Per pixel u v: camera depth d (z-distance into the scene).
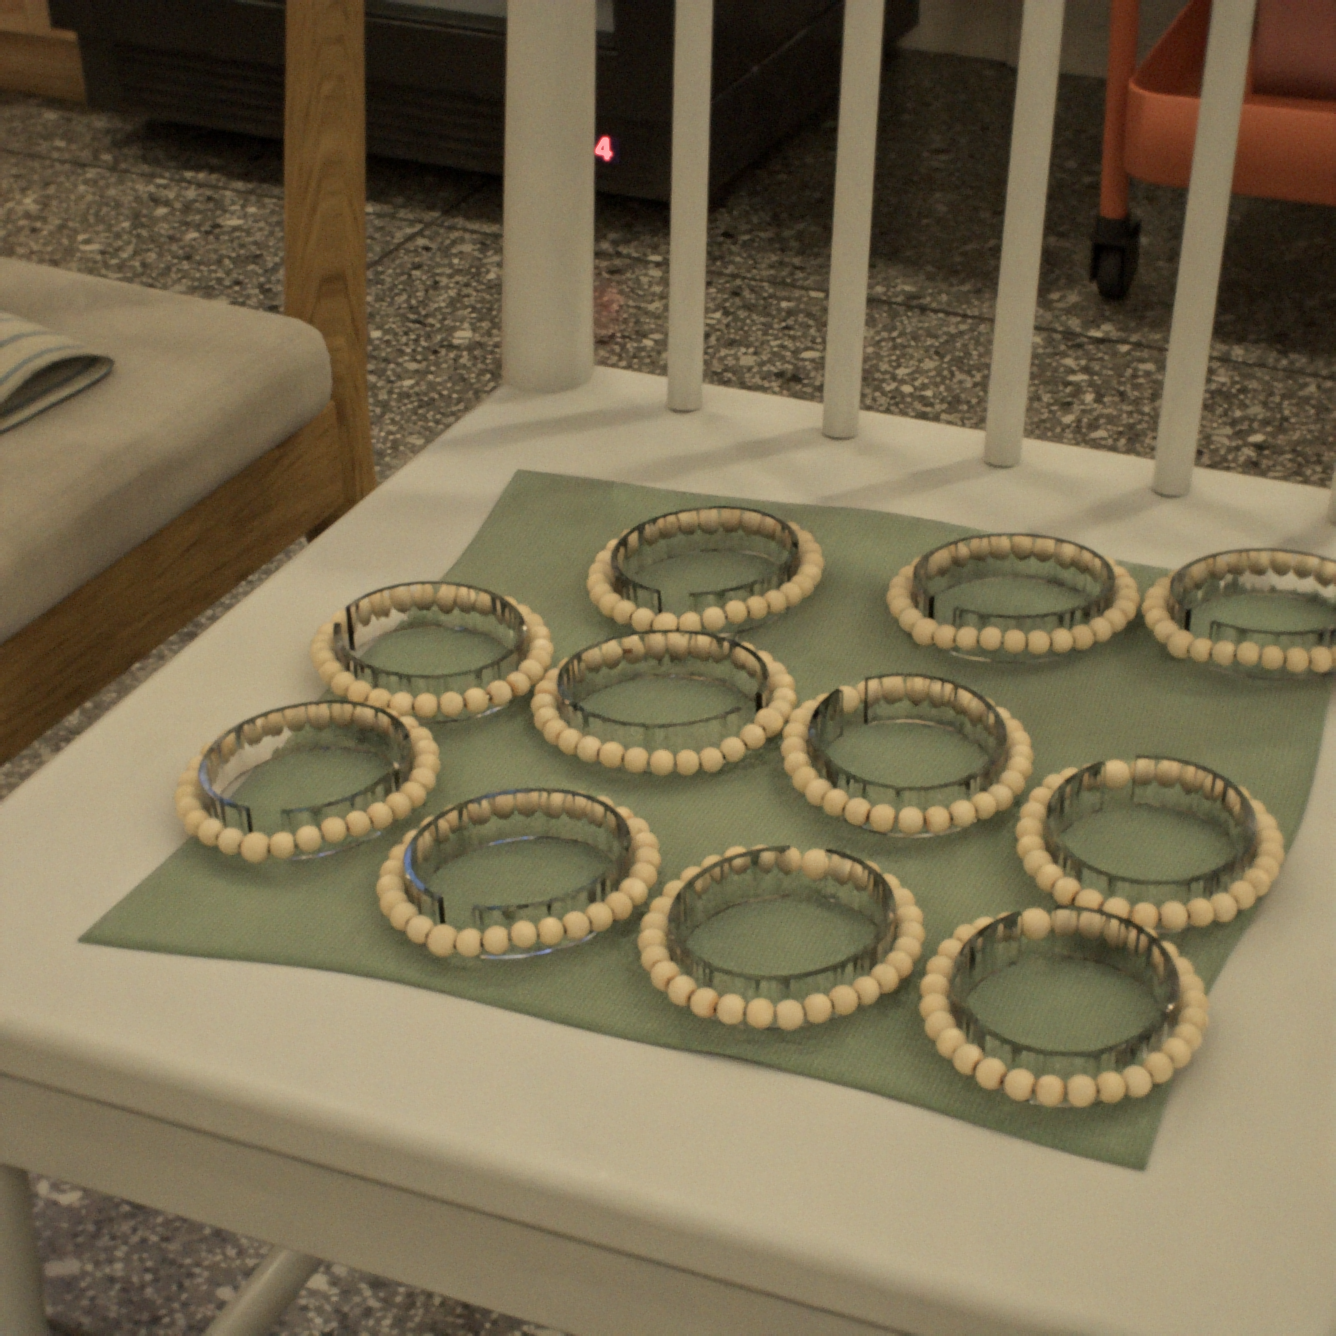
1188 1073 0.769
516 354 1.124
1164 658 0.947
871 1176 0.737
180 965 0.820
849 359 1.075
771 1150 0.747
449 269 2.376
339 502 1.251
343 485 1.254
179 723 0.929
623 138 2.391
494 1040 0.788
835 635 0.962
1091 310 2.277
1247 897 0.816
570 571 1.006
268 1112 0.772
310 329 1.191
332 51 1.180
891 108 2.663
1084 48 2.704
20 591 1.049
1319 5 2.266
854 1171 0.739
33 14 2.662
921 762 0.898
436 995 0.805
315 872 0.856
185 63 2.552
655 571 1.004
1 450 1.097
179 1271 1.379
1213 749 0.900
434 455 1.084
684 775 0.895
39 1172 0.858
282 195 2.520
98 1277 1.377
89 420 1.116
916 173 2.527
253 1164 0.817
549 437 1.094
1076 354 2.210
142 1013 0.802
